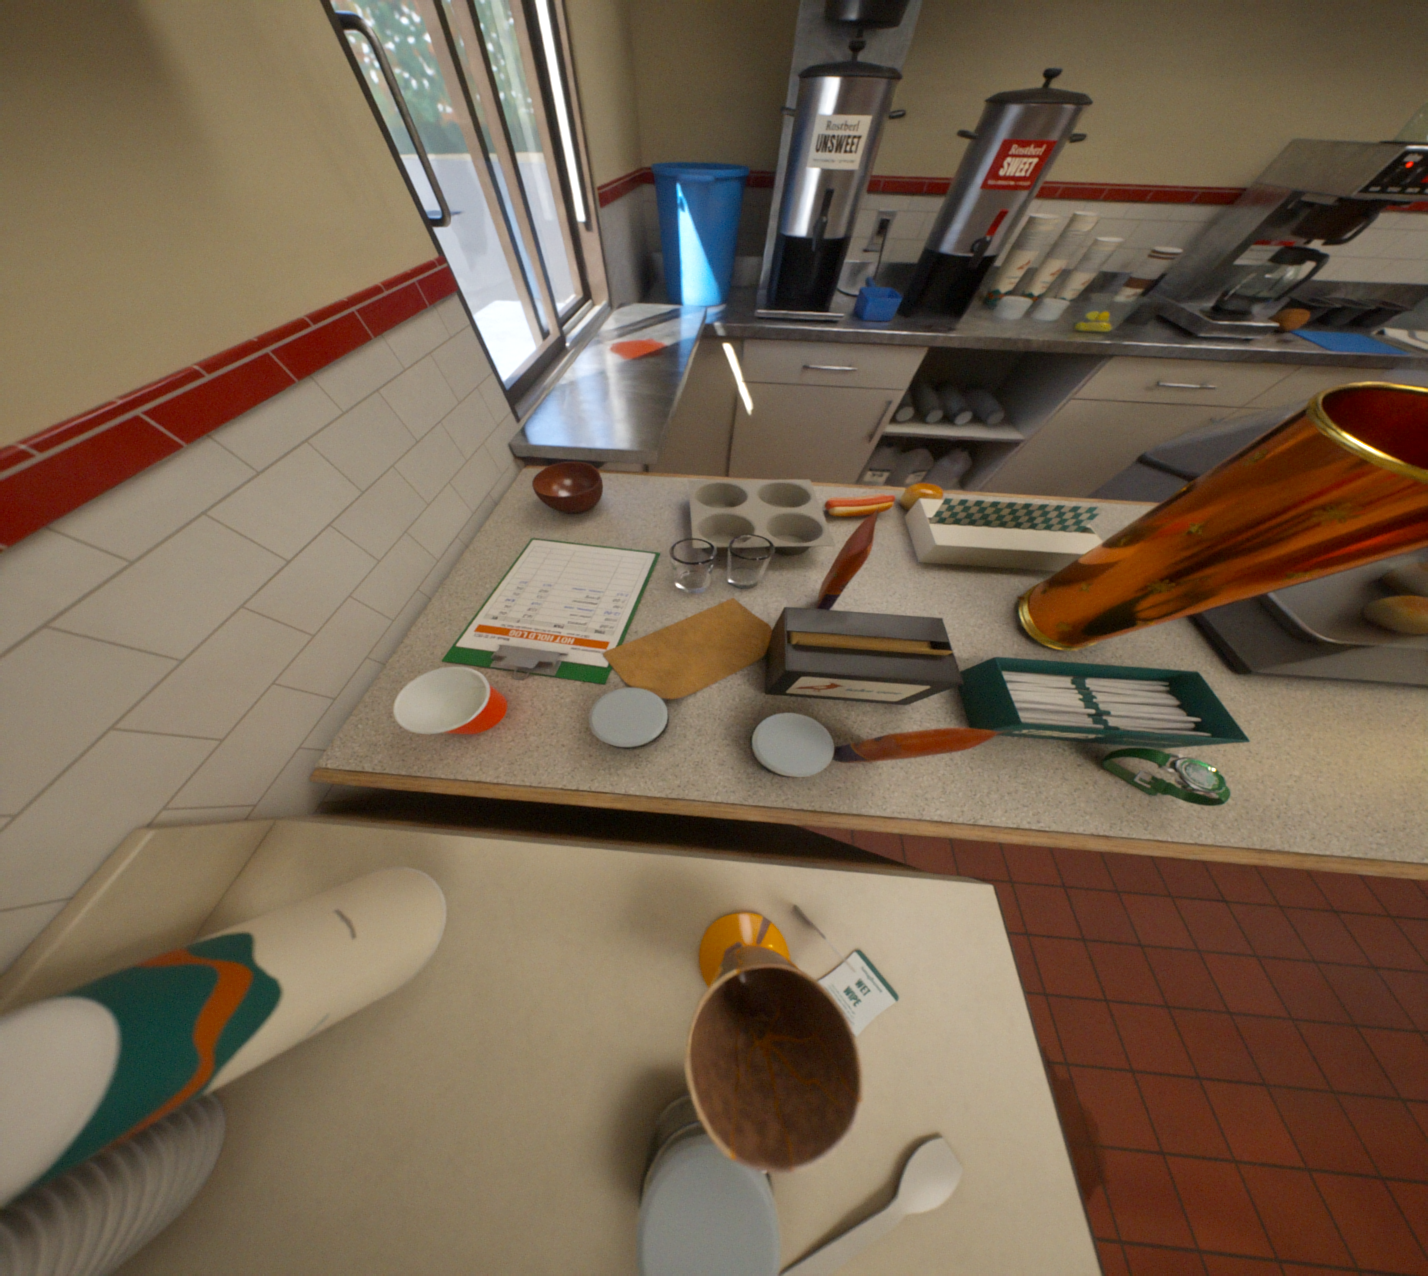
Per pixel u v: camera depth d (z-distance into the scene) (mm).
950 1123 276
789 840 582
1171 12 971
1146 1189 772
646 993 313
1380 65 1015
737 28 1039
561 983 316
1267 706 477
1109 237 1290
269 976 179
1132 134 1148
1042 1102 282
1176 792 393
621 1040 297
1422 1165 796
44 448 233
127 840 289
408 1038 296
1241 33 989
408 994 310
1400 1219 756
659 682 479
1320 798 413
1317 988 956
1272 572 314
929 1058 294
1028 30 1009
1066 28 1002
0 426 222
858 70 867
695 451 1806
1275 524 295
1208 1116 830
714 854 399
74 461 244
